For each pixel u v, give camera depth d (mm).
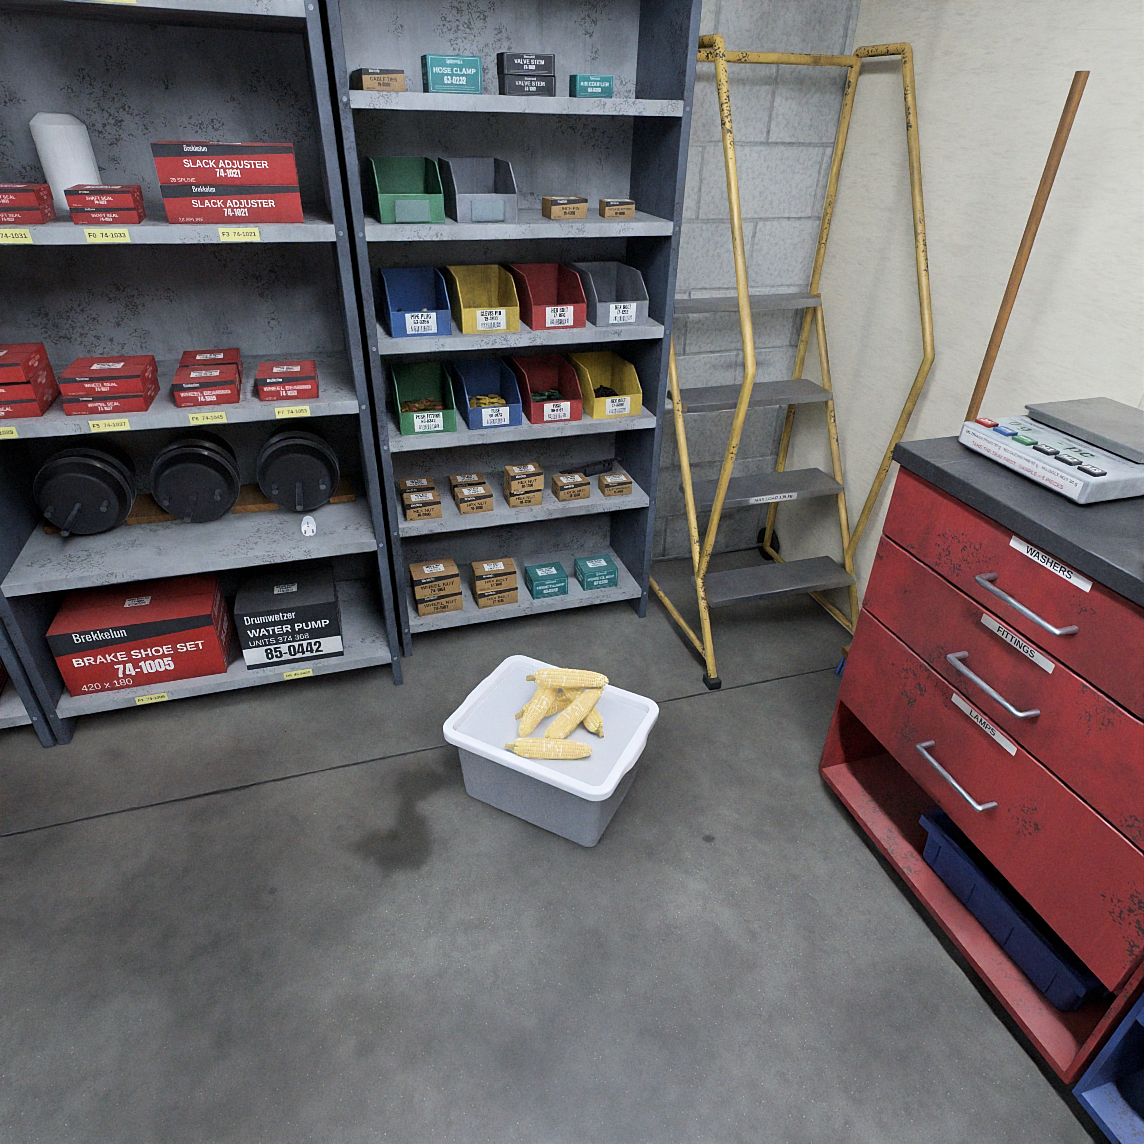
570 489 2301
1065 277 1653
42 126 1586
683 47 1775
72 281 1892
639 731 1794
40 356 1696
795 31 2108
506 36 1904
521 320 2091
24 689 1923
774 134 2231
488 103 1691
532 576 2453
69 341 1954
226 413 1732
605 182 2146
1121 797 1128
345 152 1656
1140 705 1080
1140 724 1084
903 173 2052
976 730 1378
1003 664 1299
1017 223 1746
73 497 1891
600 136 2083
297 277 2034
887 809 1806
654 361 2174
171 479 1941
